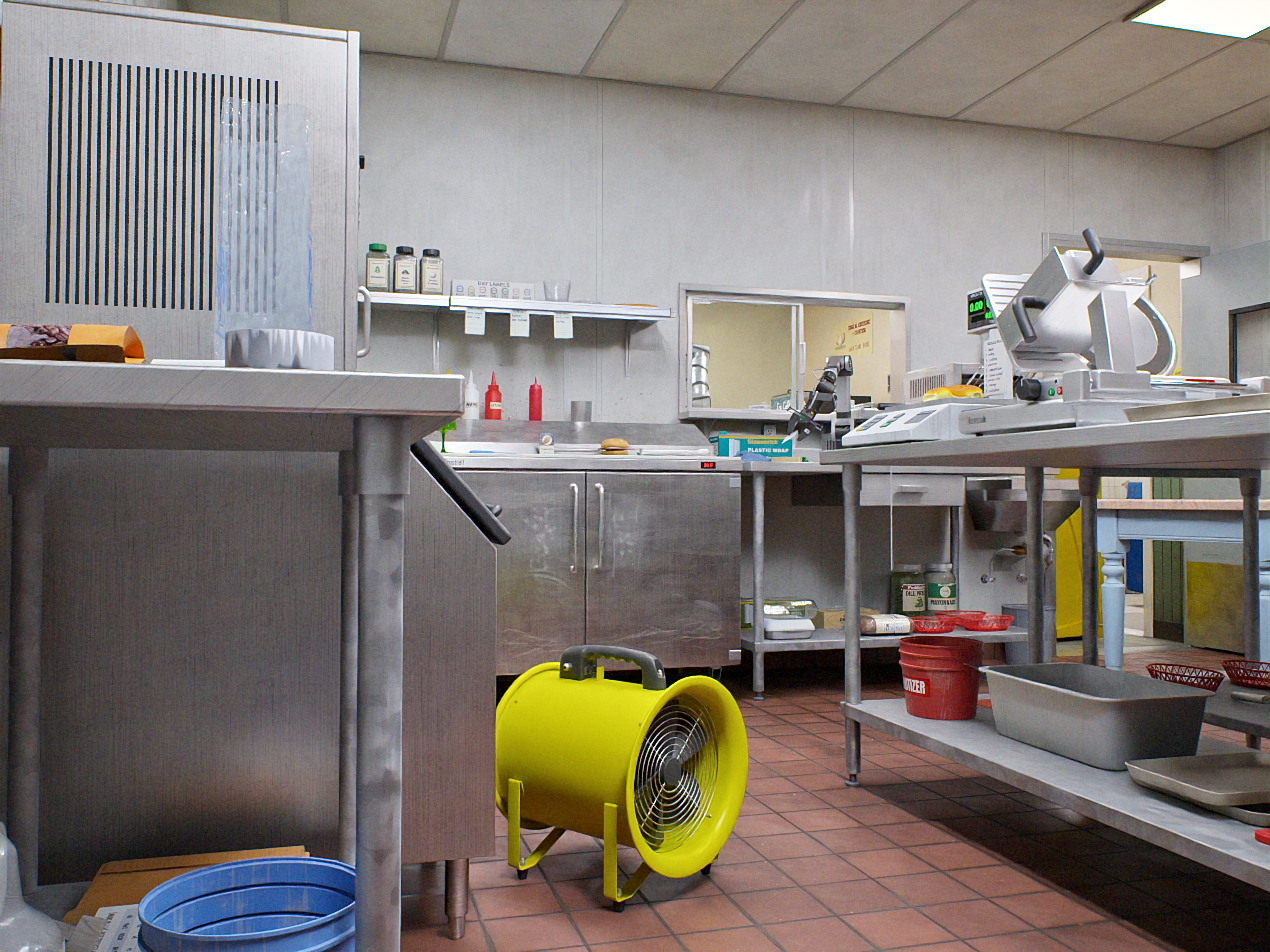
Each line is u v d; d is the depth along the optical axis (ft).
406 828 5.998
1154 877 7.234
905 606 15.861
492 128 15.117
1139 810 6.276
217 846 5.722
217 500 5.762
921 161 17.031
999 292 8.003
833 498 14.413
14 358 3.145
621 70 15.233
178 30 5.762
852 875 7.257
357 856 3.253
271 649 5.821
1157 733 7.229
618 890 6.617
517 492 12.744
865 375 30.436
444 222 14.898
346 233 5.984
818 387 13.290
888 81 15.608
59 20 5.600
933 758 10.541
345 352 5.967
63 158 5.590
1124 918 6.522
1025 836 8.104
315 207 5.939
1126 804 6.399
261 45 5.879
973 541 17.135
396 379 3.144
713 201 16.025
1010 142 17.502
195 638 5.715
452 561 6.104
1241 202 18.076
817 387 13.448
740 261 16.125
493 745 6.145
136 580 5.641
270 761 5.806
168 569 5.686
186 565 5.711
